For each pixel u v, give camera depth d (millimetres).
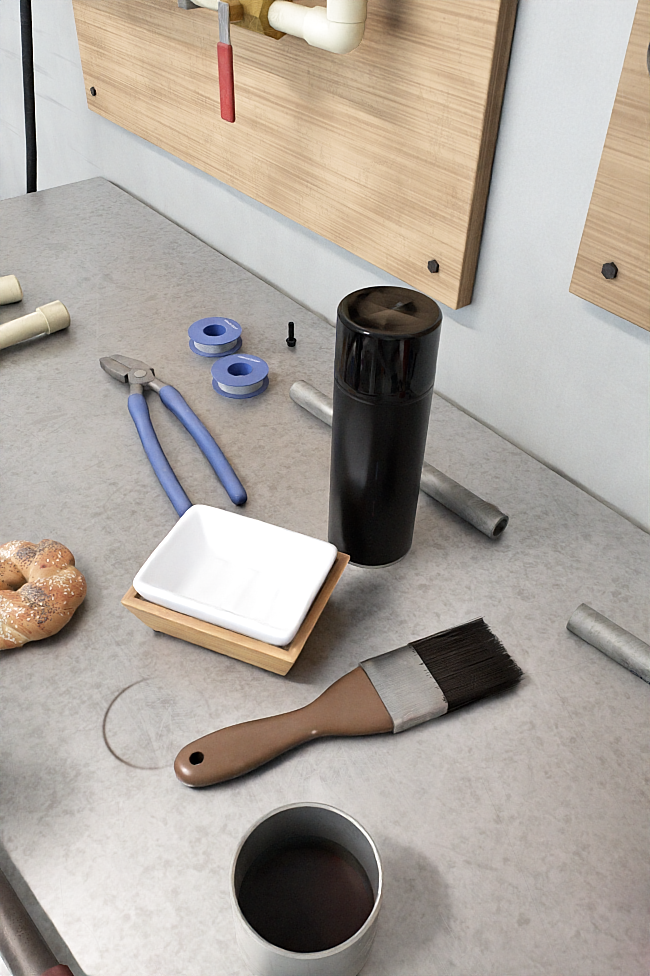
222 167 870
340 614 555
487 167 603
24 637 520
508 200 611
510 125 581
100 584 570
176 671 516
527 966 389
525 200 598
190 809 446
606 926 403
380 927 401
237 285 912
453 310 709
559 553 604
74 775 459
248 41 745
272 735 467
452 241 645
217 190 940
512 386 690
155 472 652
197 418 697
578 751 479
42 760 466
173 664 520
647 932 401
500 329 673
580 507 643
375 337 458
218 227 973
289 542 543
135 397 714
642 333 565
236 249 961
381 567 587
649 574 589
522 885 419
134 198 1098
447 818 446
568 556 602
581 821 446
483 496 650
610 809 451
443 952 393
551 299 618
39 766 463
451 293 671
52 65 1160
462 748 479
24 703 495
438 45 575
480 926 403
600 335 595
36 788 453
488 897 414
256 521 551
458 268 652
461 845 434
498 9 524
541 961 390
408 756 474
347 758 472
